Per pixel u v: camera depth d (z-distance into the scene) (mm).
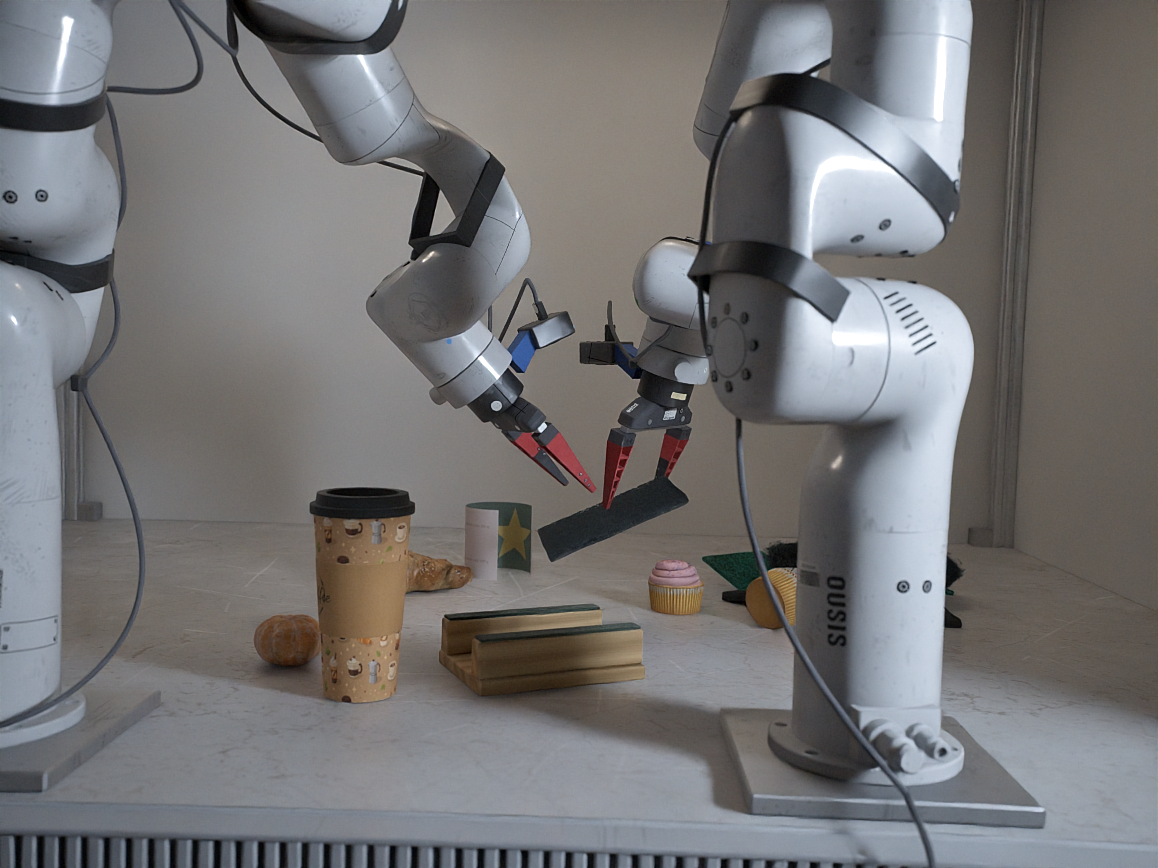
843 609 706
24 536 735
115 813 660
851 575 702
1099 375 1456
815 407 675
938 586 712
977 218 1737
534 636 913
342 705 861
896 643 699
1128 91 1405
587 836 641
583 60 1740
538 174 1754
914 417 700
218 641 1047
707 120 904
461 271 942
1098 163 1481
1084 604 1324
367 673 865
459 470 1788
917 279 1746
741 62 862
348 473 1794
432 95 1751
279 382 1788
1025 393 1705
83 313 834
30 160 716
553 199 1755
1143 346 1342
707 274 729
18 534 732
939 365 694
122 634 801
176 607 1184
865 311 675
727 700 899
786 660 1028
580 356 1167
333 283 1775
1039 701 924
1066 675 1007
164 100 1764
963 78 695
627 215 1753
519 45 1742
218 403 1793
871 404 691
